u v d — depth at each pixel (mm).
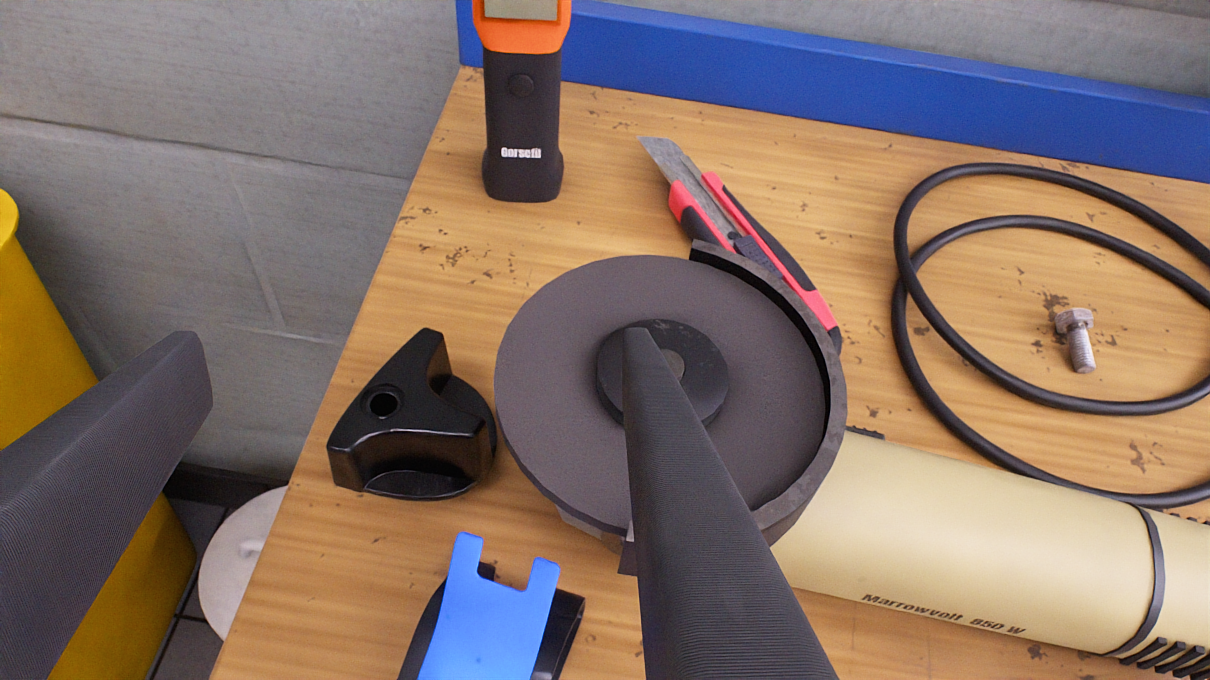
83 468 108
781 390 307
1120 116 510
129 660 1031
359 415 338
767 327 323
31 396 765
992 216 506
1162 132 514
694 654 76
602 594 354
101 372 988
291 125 652
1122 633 321
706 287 332
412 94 613
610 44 522
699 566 87
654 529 94
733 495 99
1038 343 451
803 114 541
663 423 114
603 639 344
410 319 429
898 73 509
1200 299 475
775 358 315
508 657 291
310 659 330
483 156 483
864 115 535
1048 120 519
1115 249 493
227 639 333
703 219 462
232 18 584
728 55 516
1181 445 420
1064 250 494
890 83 515
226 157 691
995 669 348
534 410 292
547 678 291
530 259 458
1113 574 316
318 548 356
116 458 116
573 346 310
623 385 144
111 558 115
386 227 727
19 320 732
